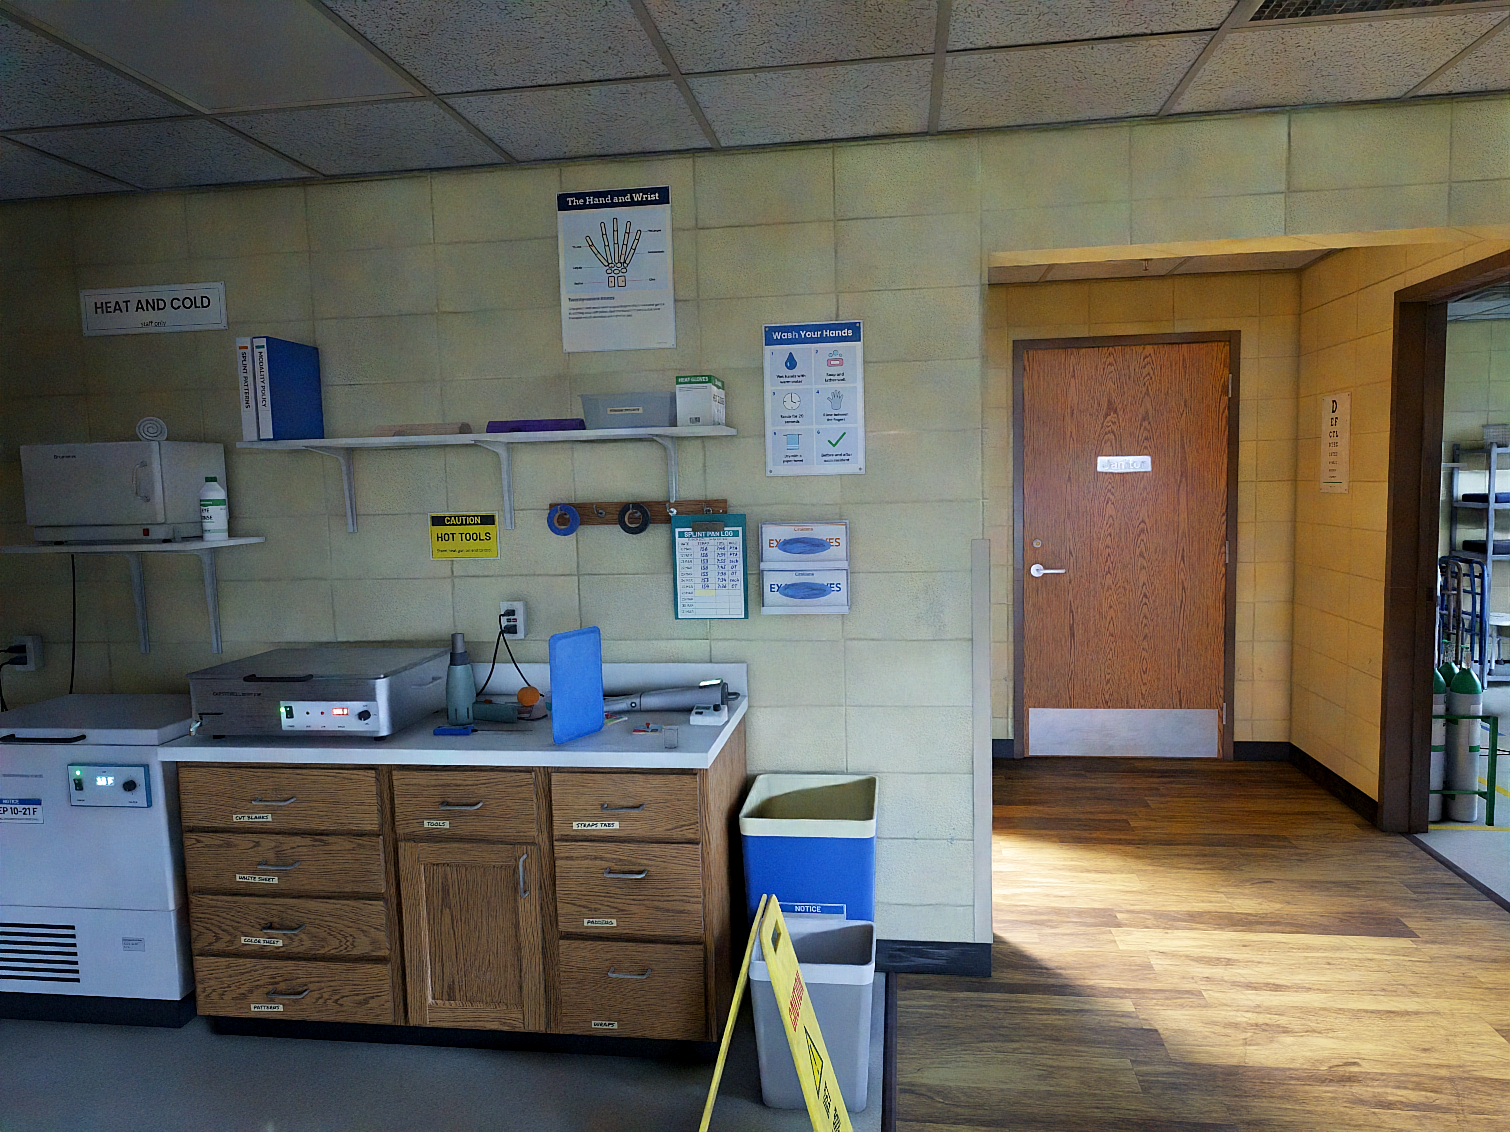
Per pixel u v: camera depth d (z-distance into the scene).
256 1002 2.652
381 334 3.066
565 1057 2.632
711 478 2.970
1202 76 2.432
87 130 2.593
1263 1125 2.287
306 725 2.568
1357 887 3.553
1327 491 4.574
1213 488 4.998
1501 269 3.254
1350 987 2.878
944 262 2.820
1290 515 4.970
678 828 2.445
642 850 2.463
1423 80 2.491
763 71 2.320
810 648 2.979
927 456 2.878
